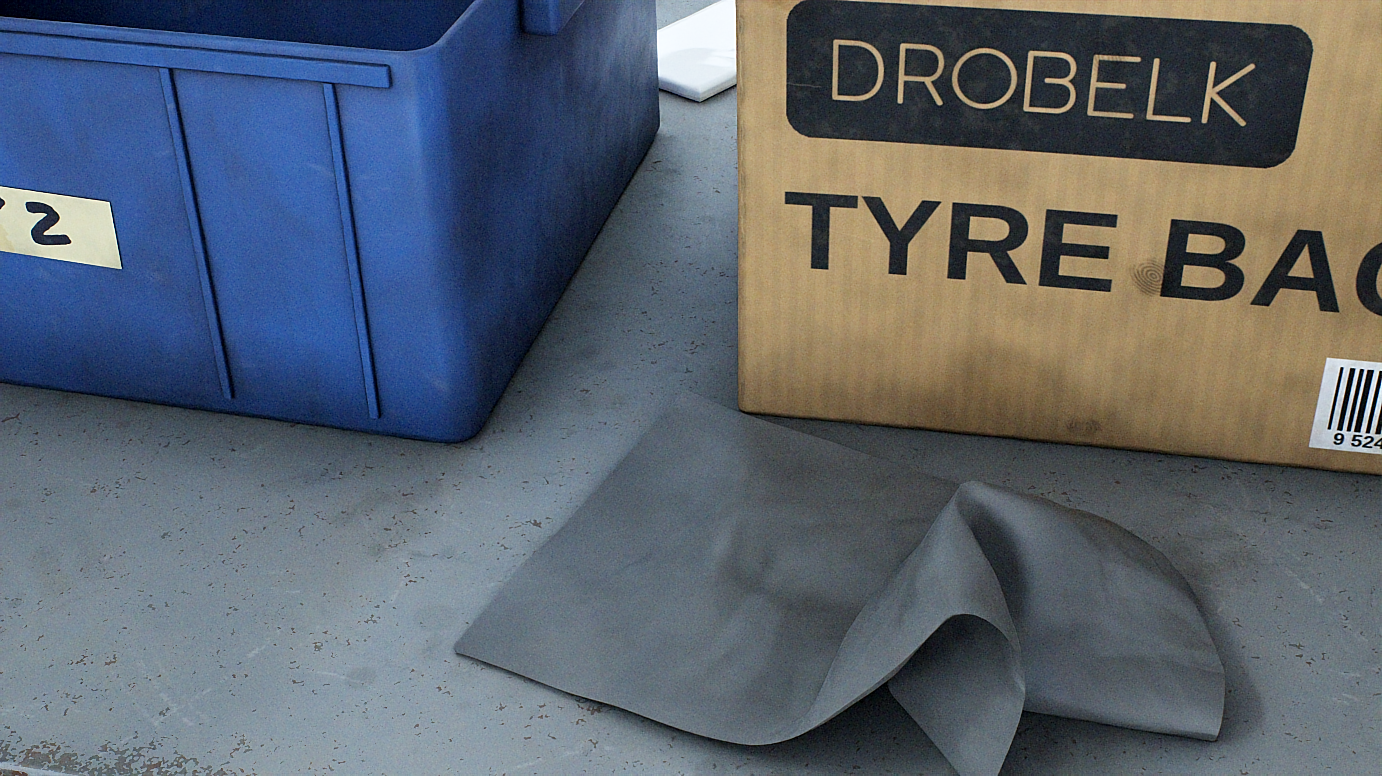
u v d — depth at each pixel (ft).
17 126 2.278
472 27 2.192
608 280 2.749
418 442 2.411
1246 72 2.048
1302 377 2.247
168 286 2.361
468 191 2.249
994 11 2.063
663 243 2.840
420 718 1.984
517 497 2.308
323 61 2.106
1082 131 2.129
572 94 2.620
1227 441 2.317
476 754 1.937
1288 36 2.014
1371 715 1.958
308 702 2.008
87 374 2.482
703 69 3.313
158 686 2.034
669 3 3.643
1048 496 2.287
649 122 3.065
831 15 2.104
